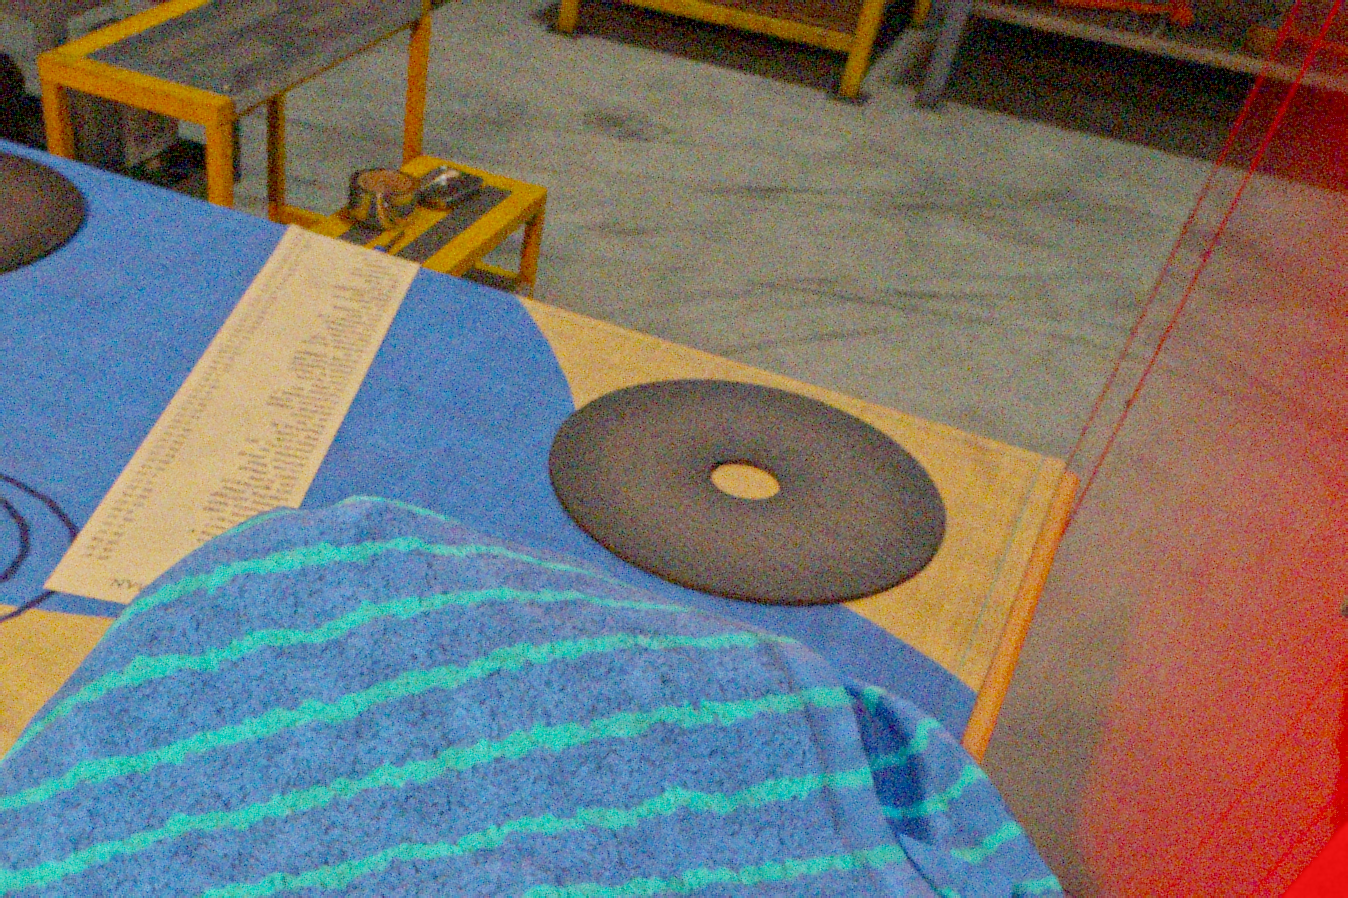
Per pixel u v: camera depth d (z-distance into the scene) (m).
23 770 0.256
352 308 0.490
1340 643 0.278
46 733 0.260
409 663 0.263
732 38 3.546
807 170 2.949
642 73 3.319
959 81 3.414
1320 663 0.285
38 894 0.239
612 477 0.419
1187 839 0.327
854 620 0.380
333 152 2.867
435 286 0.507
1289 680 0.302
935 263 2.657
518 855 0.246
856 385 2.300
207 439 0.424
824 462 0.432
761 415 0.450
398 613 0.270
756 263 2.610
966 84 3.401
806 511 0.412
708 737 0.268
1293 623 0.324
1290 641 0.319
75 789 0.250
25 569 0.375
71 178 0.556
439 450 0.429
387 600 0.272
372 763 0.255
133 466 0.412
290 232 0.527
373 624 0.268
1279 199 0.716
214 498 0.402
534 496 0.414
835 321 2.460
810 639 0.373
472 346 0.477
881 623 0.380
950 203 2.868
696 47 3.479
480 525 0.402
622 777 0.261
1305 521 0.356
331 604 0.270
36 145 2.453
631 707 0.265
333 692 0.260
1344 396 0.375
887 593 0.390
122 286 0.493
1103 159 3.097
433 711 0.260
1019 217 2.838
